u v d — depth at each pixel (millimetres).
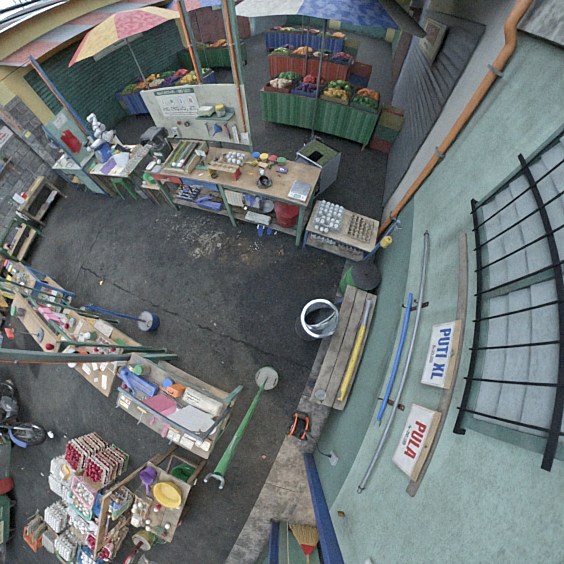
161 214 2643
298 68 3284
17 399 1787
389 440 844
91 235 2608
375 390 1246
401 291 1415
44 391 1886
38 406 1802
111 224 2644
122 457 1643
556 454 150
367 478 775
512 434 281
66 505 1137
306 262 2388
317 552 1191
